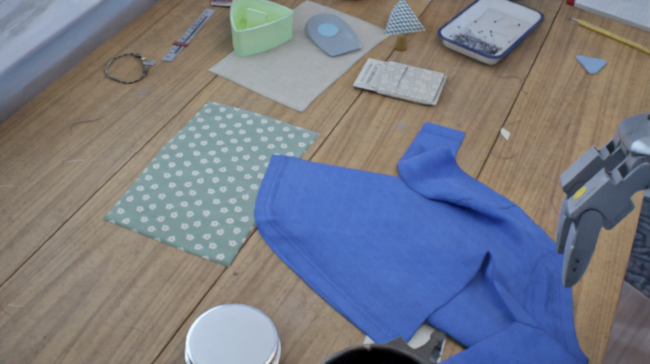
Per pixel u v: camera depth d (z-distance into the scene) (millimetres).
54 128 971
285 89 1050
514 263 815
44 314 747
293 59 1107
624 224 871
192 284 786
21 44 982
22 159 924
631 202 477
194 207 871
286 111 1014
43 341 722
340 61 1107
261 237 840
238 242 833
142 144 953
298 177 913
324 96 1042
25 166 914
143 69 1078
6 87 1037
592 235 487
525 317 749
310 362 718
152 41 1134
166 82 1056
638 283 1722
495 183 919
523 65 1116
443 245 836
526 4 1255
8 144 944
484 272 796
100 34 1195
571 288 794
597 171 534
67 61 1141
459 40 1145
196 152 944
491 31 1173
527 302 777
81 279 784
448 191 880
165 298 770
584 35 1187
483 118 1016
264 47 1116
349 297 776
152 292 776
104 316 749
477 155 958
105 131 970
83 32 1155
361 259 802
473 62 1118
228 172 919
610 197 479
